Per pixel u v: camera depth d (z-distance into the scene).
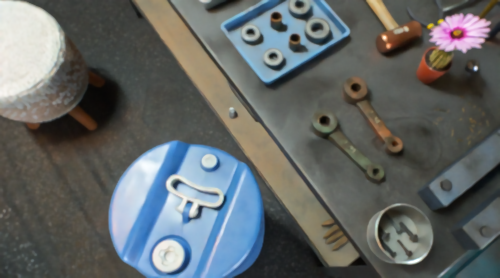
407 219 0.560
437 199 0.530
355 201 0.566
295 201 1.186
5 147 1.436
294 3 0.652
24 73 1.085
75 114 1.369
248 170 0.770
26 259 1.315
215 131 1.500
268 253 1.364
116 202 0.734
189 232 0.761
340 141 0.579
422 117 0.615
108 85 1.539
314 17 0.643
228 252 0.717
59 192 1.393
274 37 0.647
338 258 1.138
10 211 1.363
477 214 0.524
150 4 1.389
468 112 0.623
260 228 0.752
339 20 0.640
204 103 1.535
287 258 1.362
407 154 0.594
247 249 0.722
